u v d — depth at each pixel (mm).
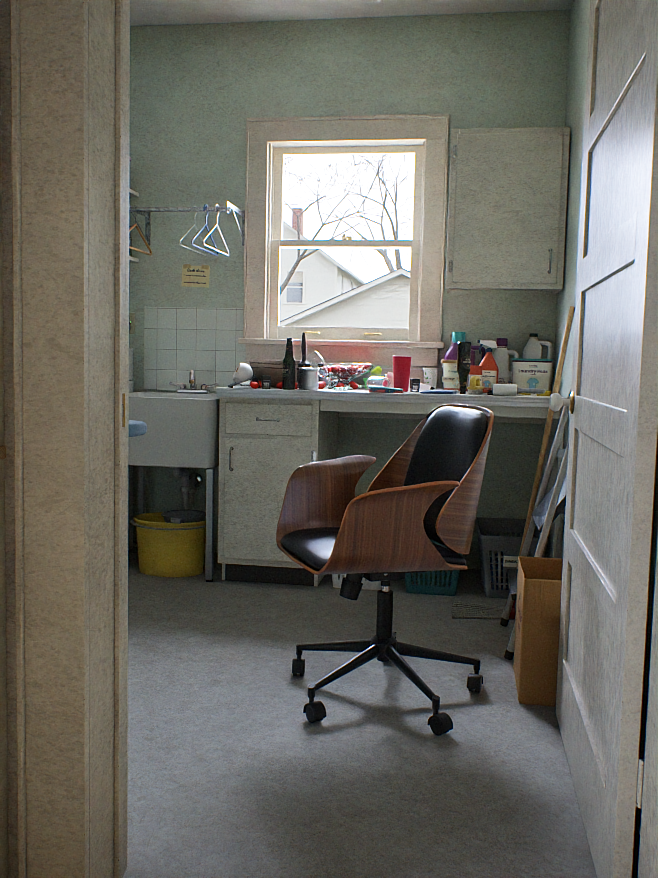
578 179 3529
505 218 3907
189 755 2271
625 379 1710
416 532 2433
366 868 1786
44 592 1525
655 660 1503
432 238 4263
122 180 1583
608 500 1854
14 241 1468
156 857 1807
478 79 4185
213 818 1965
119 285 1590
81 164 1448
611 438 1784
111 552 1624
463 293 4281
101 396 1553
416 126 4230
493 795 2099
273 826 1937
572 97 3864
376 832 1923
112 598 1637
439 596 3861
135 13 4266
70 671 1530
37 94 1450
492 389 3718
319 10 4175
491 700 2689
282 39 4318
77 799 1549
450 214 3956
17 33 1440
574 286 3527
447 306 4299
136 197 4506
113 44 1547
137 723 2460
